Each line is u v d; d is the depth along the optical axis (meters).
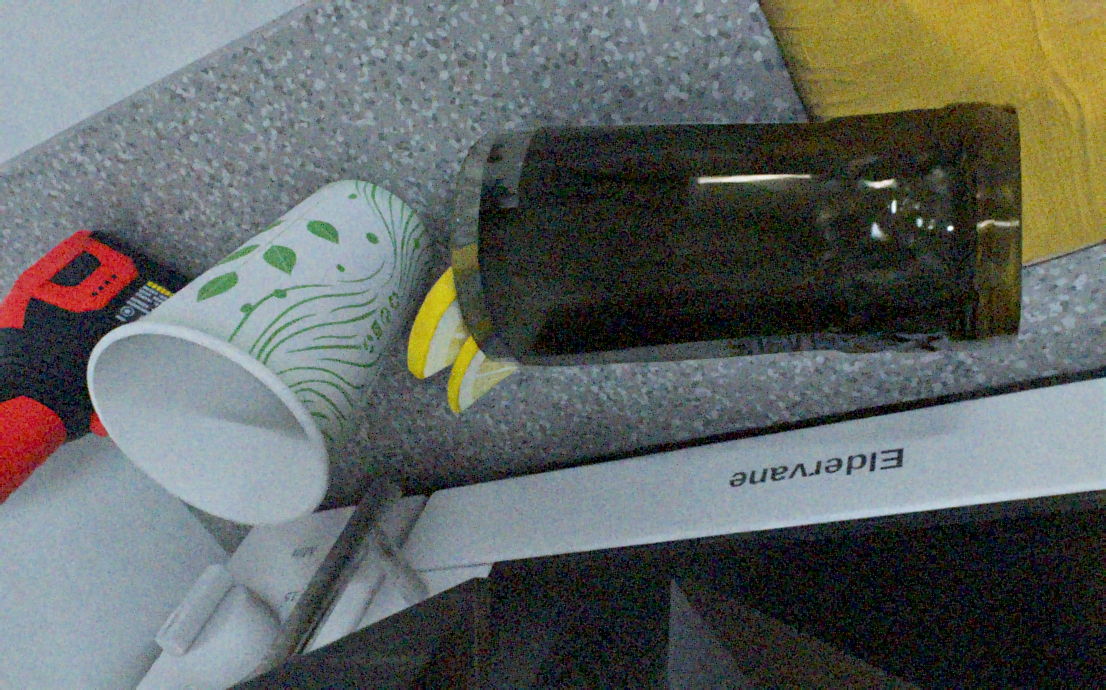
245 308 0.290
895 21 0.273
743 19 0.287
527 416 0.413
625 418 0.397
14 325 0.368
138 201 0.405
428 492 0.464
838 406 0.362
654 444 0.401
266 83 0.350
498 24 0.311
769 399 0.370
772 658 0.072
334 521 0.456
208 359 0.346
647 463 0.379
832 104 0.292
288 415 0.353
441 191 0.356
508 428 0.421
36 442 0.352
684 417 0.388
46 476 0.493
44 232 0.433
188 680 0.392
